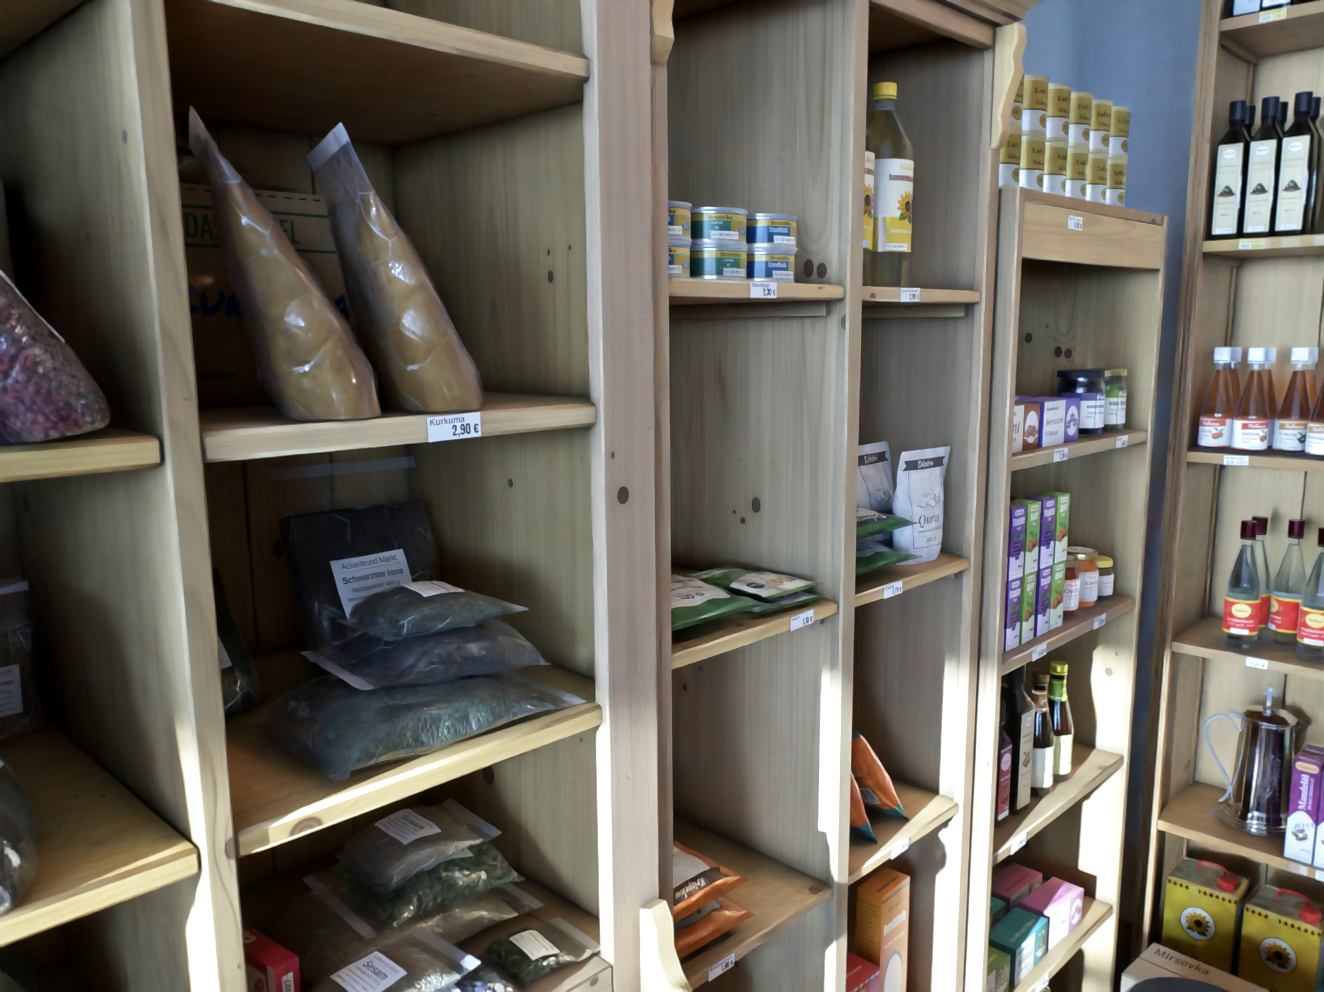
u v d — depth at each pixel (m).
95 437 0.685
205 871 0.749
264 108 1.022
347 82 0.918
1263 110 2.059
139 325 0.701
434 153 1.185
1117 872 2.122
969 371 1.541
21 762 0.896
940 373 1.575
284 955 0.941
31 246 0.851
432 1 1.151
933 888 1.703
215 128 1.096
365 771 0.872
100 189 0.721
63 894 0.686
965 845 1.657
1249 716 2.292
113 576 0.809
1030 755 1.829
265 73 0.884
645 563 1.032
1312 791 2.136
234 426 0.757
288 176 1.157
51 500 0.903
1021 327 2.118
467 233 1.160
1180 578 2.323
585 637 1.103
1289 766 2.272
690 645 1.146
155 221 0.673
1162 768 2.340
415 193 1.223
